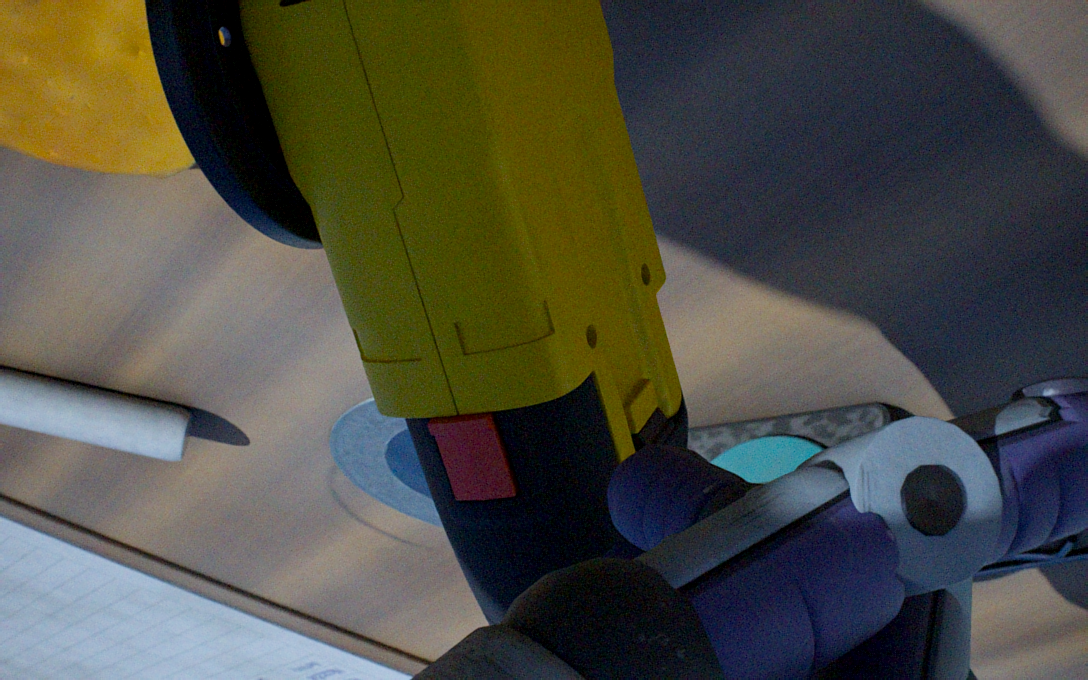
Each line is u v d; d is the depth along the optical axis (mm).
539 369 256
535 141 254
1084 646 573
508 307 252
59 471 568
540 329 255
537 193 253
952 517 178
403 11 238
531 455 263
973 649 588
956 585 201
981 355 420
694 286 412
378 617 642
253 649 684
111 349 485
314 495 552
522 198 249
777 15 325
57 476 572
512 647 160
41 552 627
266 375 484
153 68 348
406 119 244
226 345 472
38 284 458
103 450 547
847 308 410
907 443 179
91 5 332
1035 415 189
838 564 171
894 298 404
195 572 630
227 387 495
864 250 388
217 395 500
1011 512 183
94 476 567
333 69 245
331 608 642
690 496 231
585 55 274
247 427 516
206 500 570
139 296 456
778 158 364
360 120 247
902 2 316
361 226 254
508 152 246
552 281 255
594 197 276
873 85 338
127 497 578
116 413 498
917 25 321
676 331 431
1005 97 335
